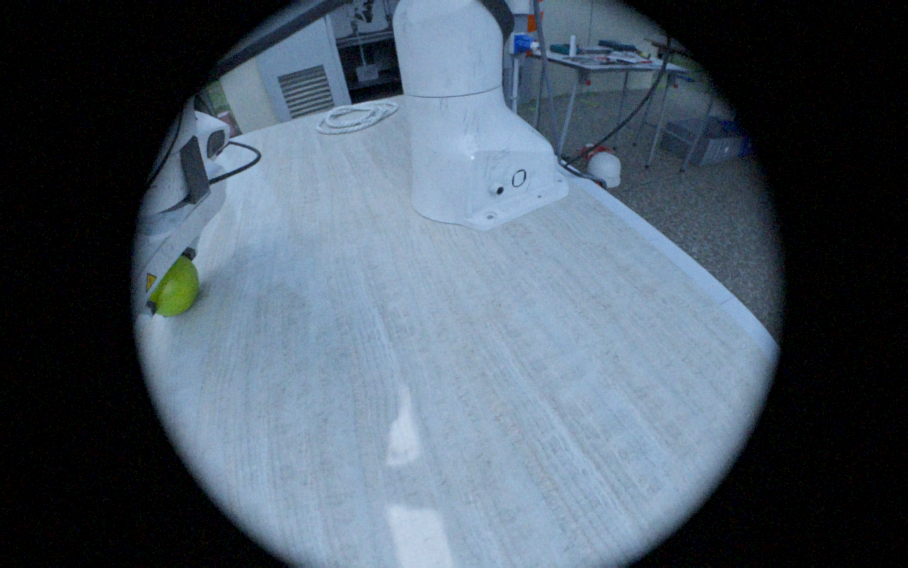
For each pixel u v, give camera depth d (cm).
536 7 24.2
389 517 16.3
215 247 36.9
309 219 39.2
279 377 23.2
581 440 18.6
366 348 24.7
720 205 157.5
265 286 30.8
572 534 15.0
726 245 133.5
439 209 35.4
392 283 29.8
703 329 23.4
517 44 125.1
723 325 23.4
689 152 175.8
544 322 25.3
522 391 21.3
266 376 23.3
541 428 19.4
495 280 29.1
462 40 23.1
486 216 35.3
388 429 20.1
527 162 34.2
